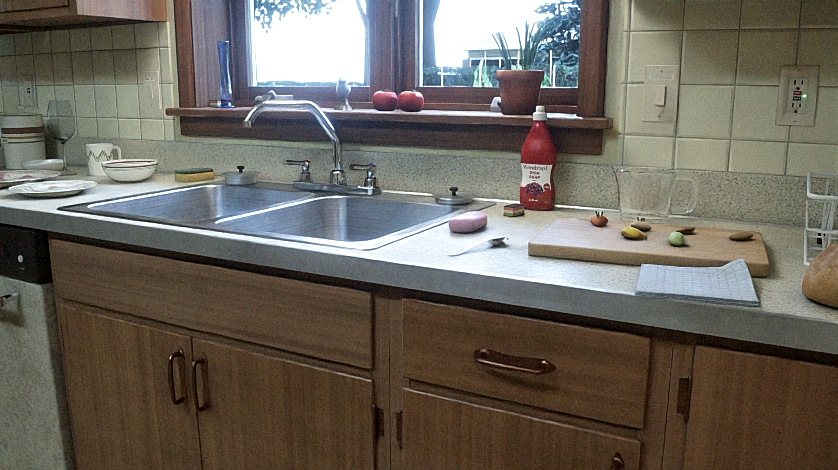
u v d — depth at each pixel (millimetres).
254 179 1923
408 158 1759
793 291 939
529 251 1134
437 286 1069
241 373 1342
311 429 1282
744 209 1409
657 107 1461
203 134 2084
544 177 1523
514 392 1067
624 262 1077
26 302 1627
